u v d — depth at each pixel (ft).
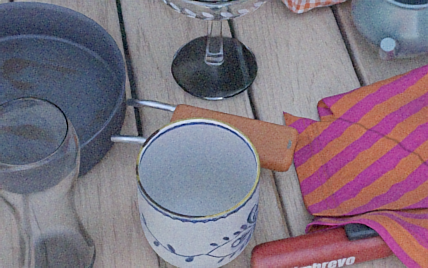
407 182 2.220
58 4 2.636
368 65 2.489
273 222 2.176
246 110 2.390
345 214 2.137
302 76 2.464
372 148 2.264
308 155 2.282
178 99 2.413
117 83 2.429
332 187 2.220
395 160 2.247
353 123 2.309
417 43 2.384
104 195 2.223
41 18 2.483
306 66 2.486
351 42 2.548
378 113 2.319
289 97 2.418
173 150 2.049
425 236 2.052
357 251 2.043
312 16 2.606
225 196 2.150
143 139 2.210
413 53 2.420
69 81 2.435
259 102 2.408
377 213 2.092
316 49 2.526
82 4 2.636
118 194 2.225
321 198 2.198
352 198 2.194
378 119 2.310
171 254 1.970
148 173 2.021
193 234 1.881
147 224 1.954
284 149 2.159
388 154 2.254
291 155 2.159
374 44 2.435
